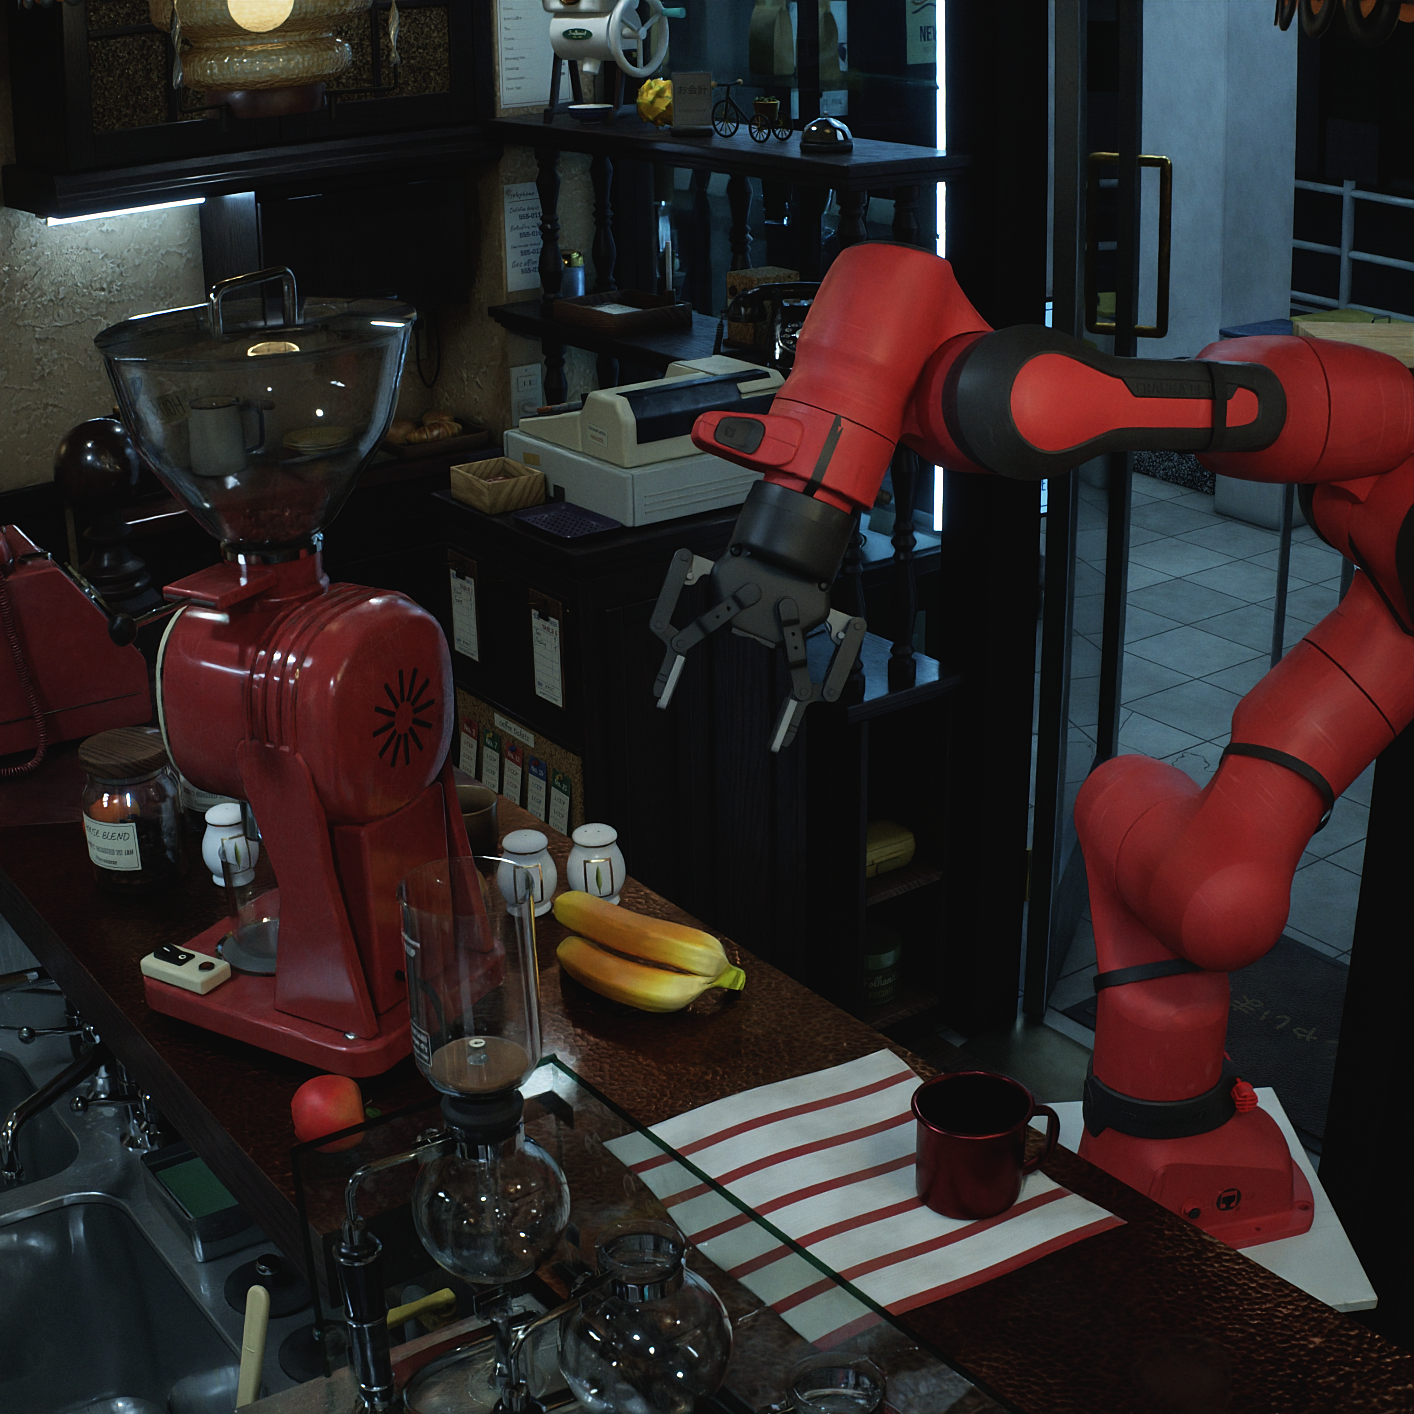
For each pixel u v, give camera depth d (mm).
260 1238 1768
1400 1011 2281
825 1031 1698
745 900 3341
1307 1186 1707
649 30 3942
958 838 3531
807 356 1348
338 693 1536
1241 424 1351
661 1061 1660
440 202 3819
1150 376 1310
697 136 3344
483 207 3925
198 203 3845
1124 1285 1358
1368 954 2302
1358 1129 2368
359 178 3727
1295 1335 1291
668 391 3032
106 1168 1878
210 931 1797
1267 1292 1338
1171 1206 1641
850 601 3235
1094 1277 1369
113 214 3653
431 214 3816
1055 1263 1387
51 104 3365
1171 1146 1629
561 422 3121
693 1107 1594
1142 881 1539
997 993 3636
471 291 4038
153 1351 1878
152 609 2604
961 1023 3640
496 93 3792
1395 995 2279
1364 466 1450
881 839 3509
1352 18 600
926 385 1351
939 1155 1424
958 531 3347
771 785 3300
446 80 3728
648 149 3344
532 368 4012
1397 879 2242
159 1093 1706
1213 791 1530
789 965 3445
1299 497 1594
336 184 3703
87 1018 1856
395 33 1721
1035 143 3104
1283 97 6559
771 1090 1612
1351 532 1516
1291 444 1405
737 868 3310
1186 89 6521
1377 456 1444
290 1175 1510
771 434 1335
